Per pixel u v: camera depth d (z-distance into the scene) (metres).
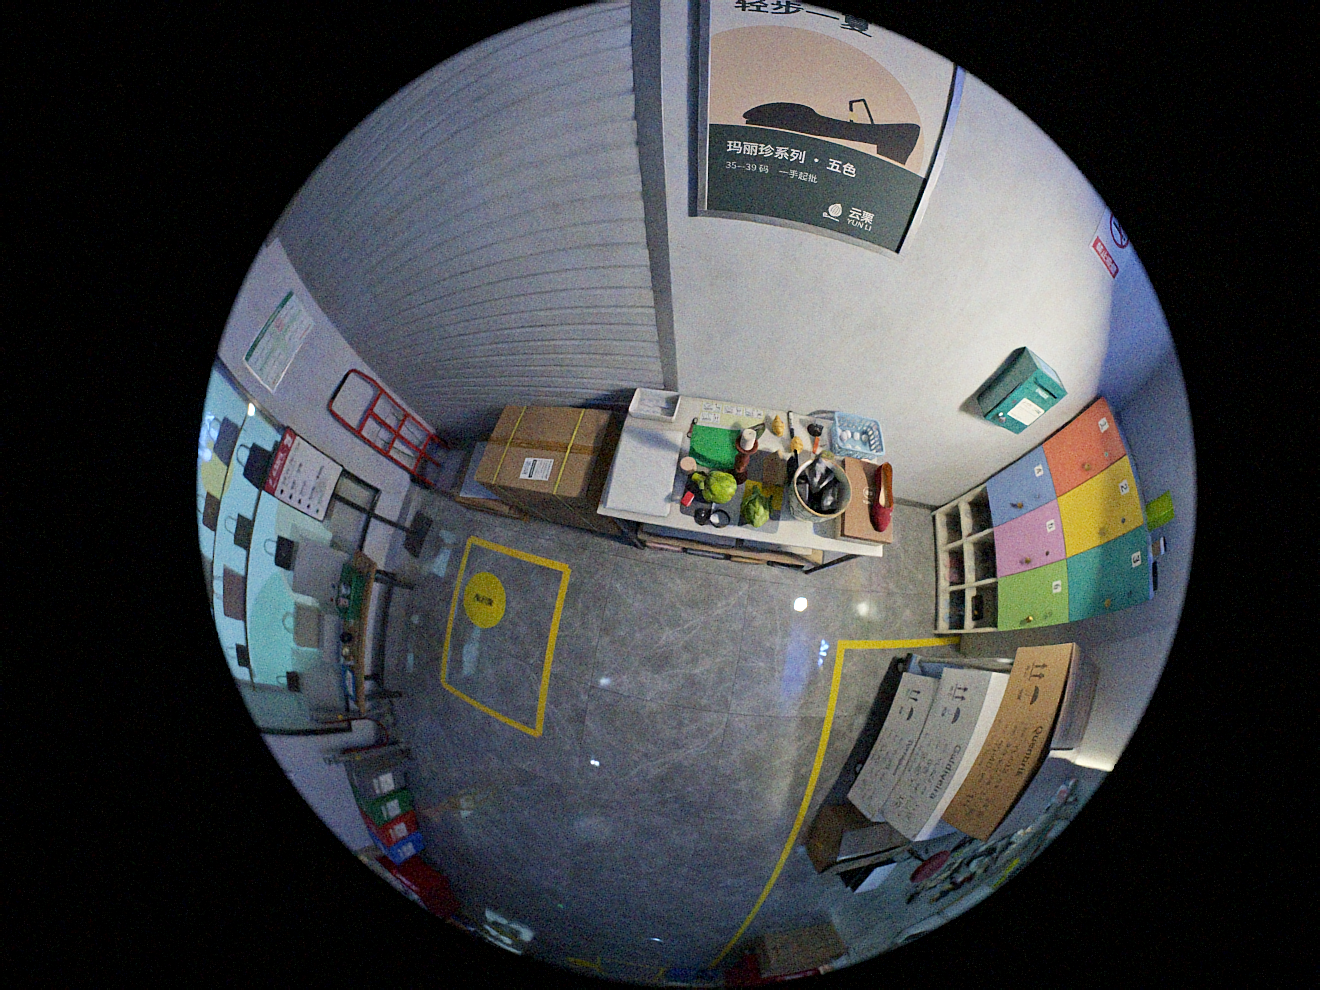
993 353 0.617
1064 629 0.602
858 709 1.334
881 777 0.843
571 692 1.388
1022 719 0.415
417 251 0.518
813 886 0.672
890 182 0.324
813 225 0.504
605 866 0.824
